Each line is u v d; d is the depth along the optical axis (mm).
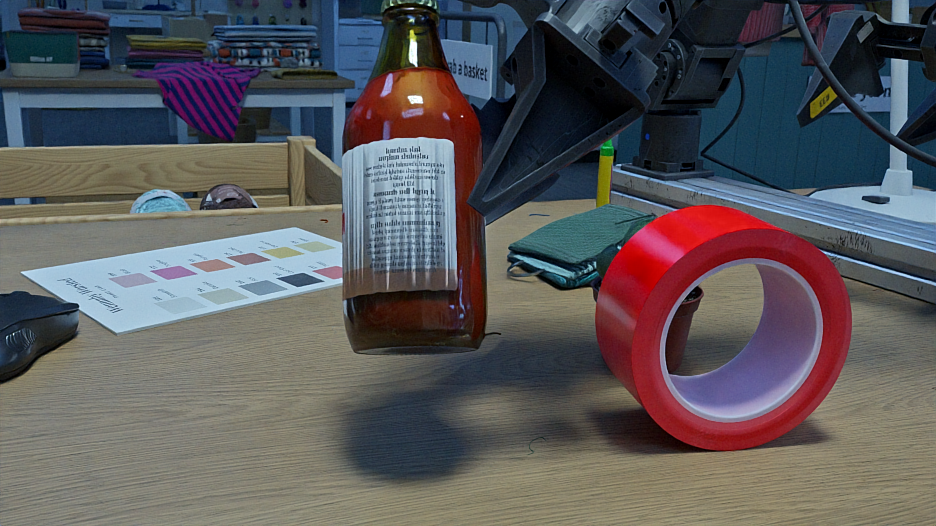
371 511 376
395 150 384
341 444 432
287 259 734
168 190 1401
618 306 431
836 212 790
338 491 390
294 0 8985
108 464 408
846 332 432
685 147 927
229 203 1350
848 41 592
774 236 411
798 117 585
